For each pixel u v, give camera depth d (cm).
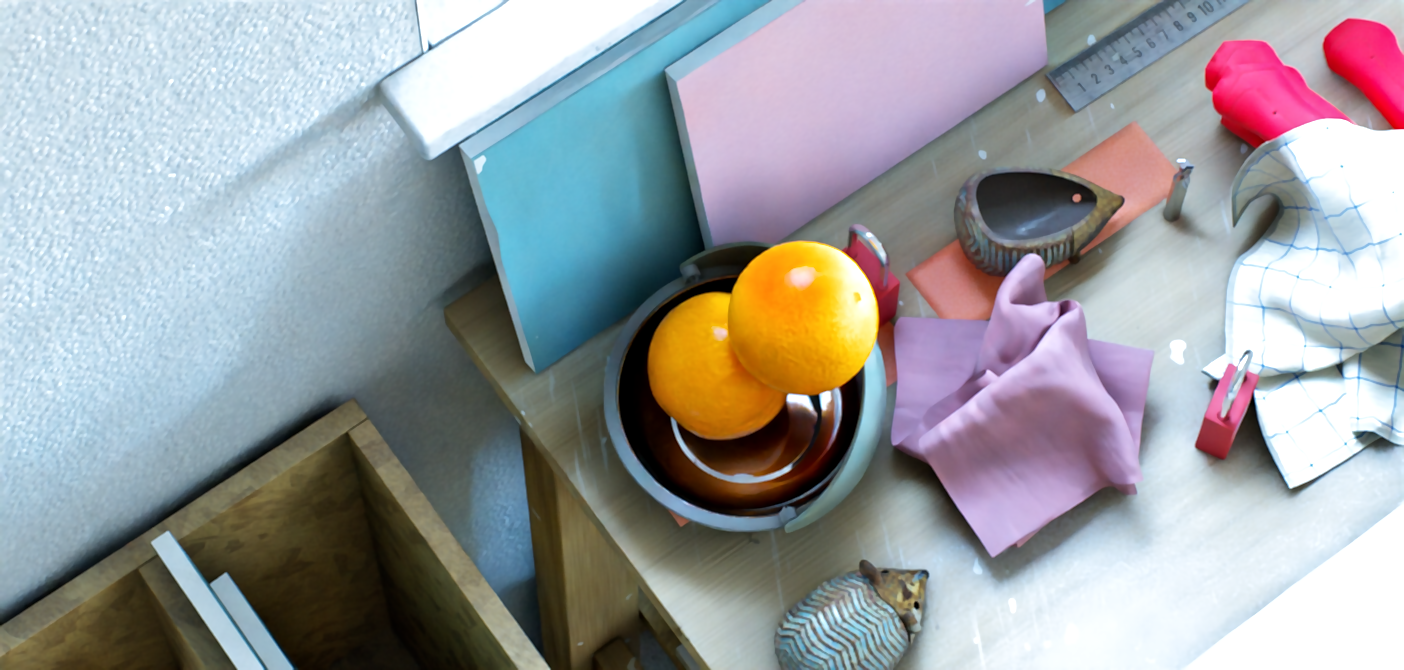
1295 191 203.8
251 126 175.5
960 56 205.1
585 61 182.6
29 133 162.5
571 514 227.7
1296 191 203.6
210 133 173.4
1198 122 210.1
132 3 159.2
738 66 193.1
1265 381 203.2
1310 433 202.0
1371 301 197.5
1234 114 199.1
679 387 194.1
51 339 180.0
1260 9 213.2
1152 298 205.5
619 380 198.8
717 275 201.2
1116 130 209.8
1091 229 203.5
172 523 203.5
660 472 198.5
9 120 160.5
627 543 199.1
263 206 183.1
